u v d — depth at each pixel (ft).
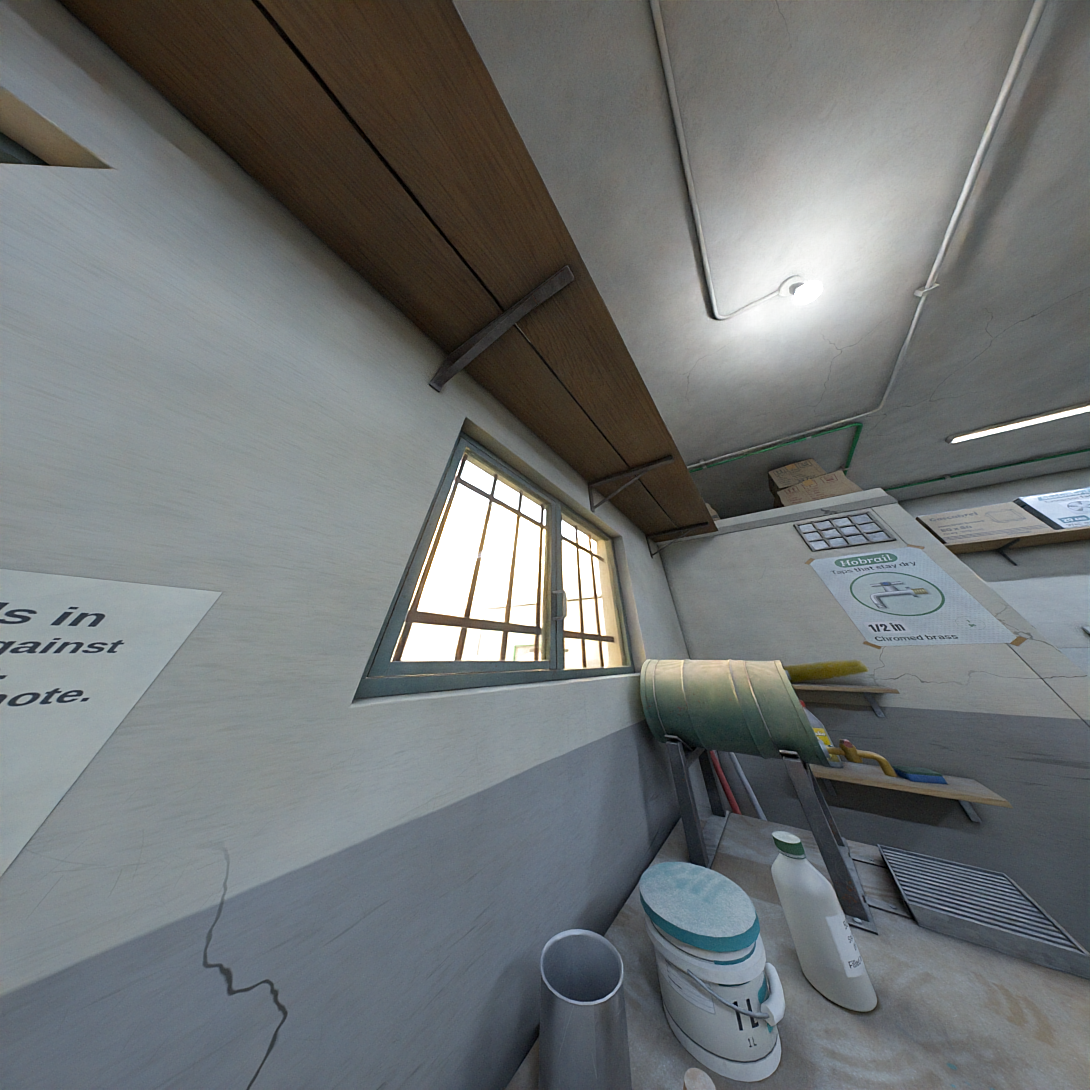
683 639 5.263
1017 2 2.062
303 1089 0.686
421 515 1.624
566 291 2.074
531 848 1.375
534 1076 0.944
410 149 1.498
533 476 3.175
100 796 0.631
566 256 1.893
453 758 1.251
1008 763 3.039
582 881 1.530
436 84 1.327
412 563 1.647
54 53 1.093
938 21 2.125
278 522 1.081
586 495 4.058
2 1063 0.484
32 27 1.070
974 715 3.304
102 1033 0.548
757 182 2.849
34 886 0.550
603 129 2.569
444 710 1.301
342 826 0.906
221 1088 0.613
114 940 0.587
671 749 2.295
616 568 4.344
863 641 4.099
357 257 1.904
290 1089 0.673
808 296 3.325
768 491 8.097
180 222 1.215
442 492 2.058
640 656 3.518
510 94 2.412
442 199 1.661
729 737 2.224
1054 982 1.230
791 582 4.946
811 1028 1.071
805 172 2.788
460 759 1.273
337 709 1.006
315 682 0.988
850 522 4.985
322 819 0.878
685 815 2.051
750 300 3.786
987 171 2.776
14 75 0.978
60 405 0.790
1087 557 6.259
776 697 2.173
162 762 0.705
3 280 0.796
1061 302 3.786
